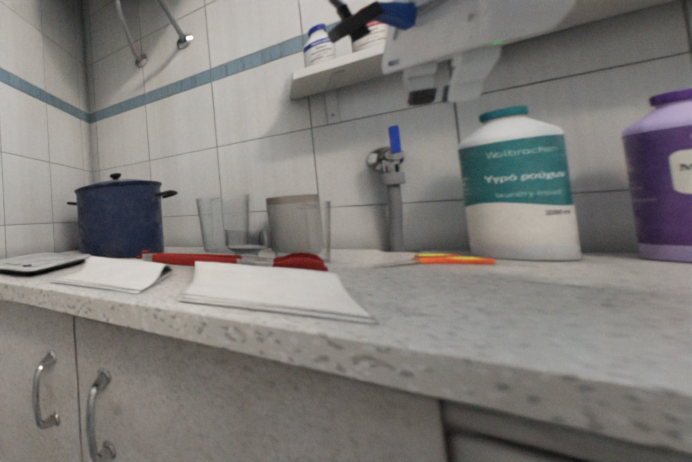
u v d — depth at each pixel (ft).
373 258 1.584
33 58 2.740
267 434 0.792
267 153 2.314
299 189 2.180
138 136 3.076
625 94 1.370
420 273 1.181
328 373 0.709
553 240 1.263
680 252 1.123
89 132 3.488
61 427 1.314
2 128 2.353
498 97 1.602
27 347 1.472
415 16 0.929
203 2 2.634
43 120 2.791
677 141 1.117
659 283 0.885
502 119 1.392
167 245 2.867
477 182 1.430
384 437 0.647
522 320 0.670
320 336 0.661
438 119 1.741
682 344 0.528
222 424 0.867
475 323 0.668
